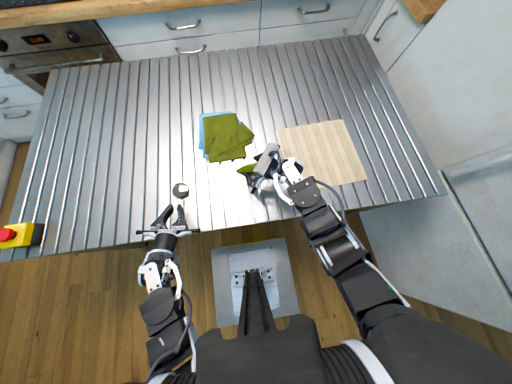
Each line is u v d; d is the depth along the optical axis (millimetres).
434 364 145
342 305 1169
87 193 626
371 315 209
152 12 838
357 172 639
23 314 1171
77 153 677
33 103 1176
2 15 749
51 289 1216
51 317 1164
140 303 1184
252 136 690
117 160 666
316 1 903
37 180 644
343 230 364
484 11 596
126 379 1060
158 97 763
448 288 780
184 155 670
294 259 1261
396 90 947
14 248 574
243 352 177
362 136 689
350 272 308
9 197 1428
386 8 930
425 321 181
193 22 901
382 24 921
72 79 797
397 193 616
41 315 1168
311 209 379
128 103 751
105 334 1131
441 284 807
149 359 317
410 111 891
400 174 644
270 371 147
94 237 578
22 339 1128
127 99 770
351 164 649
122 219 596
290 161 438
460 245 710
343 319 1144
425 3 747
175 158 667
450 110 730
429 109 806
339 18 995
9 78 1007
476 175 628
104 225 590
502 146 563
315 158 658
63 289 1215
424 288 892
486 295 654
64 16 772
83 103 759
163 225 505
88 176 647
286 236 1312
